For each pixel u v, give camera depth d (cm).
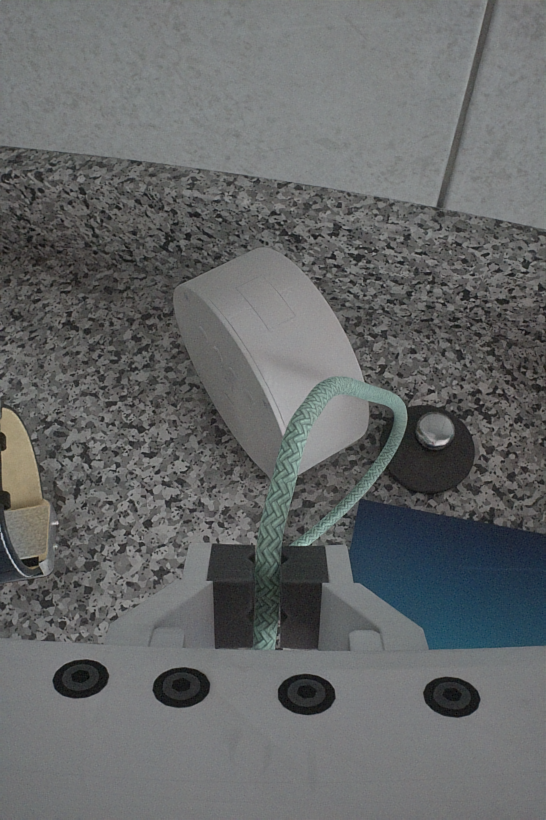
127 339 37.3
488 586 30.8
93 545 31.8
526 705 9.3
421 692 9.6
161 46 27.9
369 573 31.1
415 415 34.2
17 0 26.8
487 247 31.6
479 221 32.3
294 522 32.4
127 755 8.4
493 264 32.5
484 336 37.5
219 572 14.1
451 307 36.1
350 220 32.2
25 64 29.9
